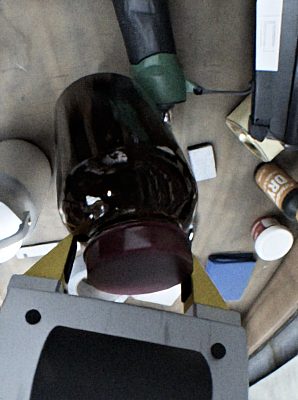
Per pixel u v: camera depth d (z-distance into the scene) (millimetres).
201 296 99
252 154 172
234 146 175
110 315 85
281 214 217
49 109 200
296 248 236
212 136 176
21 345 87
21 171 192
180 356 62
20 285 116
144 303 472
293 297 256
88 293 444
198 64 115
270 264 295
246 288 360
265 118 100
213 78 121
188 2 66
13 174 183
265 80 74
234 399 63
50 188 294
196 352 65
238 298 362
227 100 134
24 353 85
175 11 77
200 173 213
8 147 213
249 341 398
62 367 63
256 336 372
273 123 98
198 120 167
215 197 241
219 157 194
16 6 99
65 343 68
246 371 66
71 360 64
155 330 79
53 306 91
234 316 89
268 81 73
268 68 65
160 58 101
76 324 86
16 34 126
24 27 119
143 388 57
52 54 143
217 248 310
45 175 236
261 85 79
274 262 289
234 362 68
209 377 55
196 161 202
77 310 89
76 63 149
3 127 225
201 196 248
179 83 114
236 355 69
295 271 246
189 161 214
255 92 87
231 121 138
